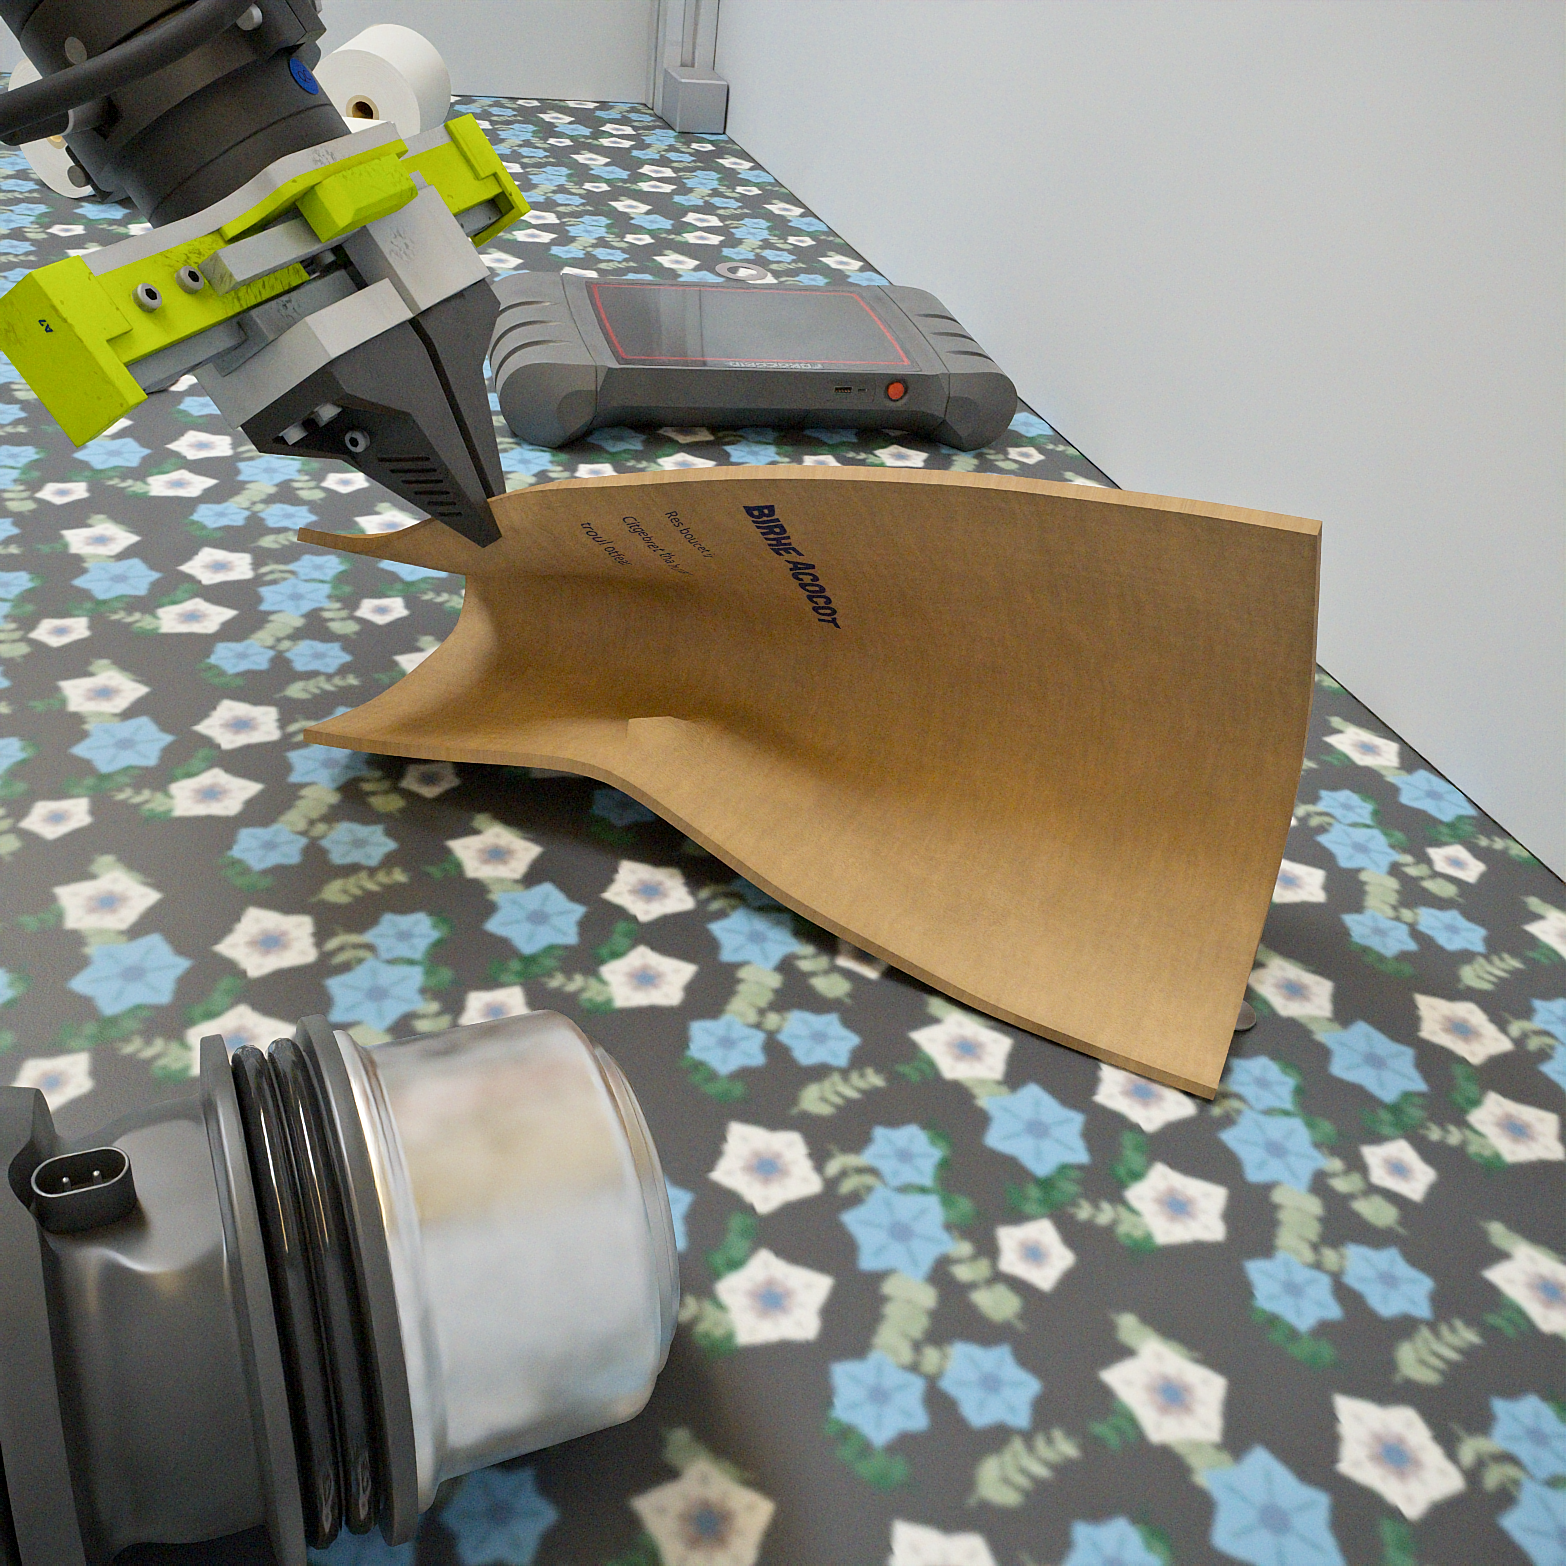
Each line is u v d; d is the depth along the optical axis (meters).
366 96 0.934
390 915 0.420
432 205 0.430
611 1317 0.257
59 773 0.453
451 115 1.093
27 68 0.829
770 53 1.044
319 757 0.474
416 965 0.406
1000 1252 0.353
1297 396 0.589
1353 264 0.554
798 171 1.020
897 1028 0.408
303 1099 0.253
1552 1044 0.433
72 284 0.336
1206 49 0.618
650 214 0.962
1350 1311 0.351
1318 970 0.447
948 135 0.824
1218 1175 0.379
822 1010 0.410
